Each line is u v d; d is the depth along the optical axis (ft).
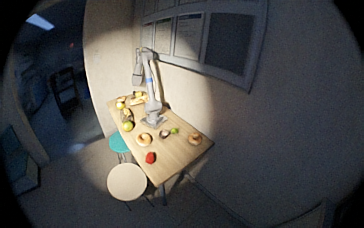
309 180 1.006
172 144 2.276
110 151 4.518
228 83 1.749
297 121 1.130
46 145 3.403
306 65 0.807
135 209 2.823
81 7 3.693
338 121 0.564
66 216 1.489
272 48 1.079
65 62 9.381
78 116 6.034
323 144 0.811
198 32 1.749
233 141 2.114
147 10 2.440
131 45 3.923
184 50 2.146
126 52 3.950
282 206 1.471
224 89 1.899
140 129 2.508
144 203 3.068
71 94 8.577
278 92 1.250
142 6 2.509
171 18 2.011
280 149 1.428
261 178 1.822
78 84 10.881
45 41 4.747
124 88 4.739
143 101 3.333
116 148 3.049
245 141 1.912
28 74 3.460
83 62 10.788
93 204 2.463
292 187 1.292
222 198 2.986
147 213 2.798
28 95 3.733
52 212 1.149
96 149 4.412
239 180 2.280
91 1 1.644
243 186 2.234
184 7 1.670
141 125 2.619
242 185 2.250
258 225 2.106
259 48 1.179
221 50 1.615
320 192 0.755
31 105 4.413
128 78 4.641
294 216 1.177
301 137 1.116
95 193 2.830
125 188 2.165
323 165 0.795
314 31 0.486
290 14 0.627
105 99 4.302
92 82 3.539
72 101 6.348
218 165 2.648
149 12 2.417
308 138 1.023
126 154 4.573
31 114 4.593
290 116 1.201
